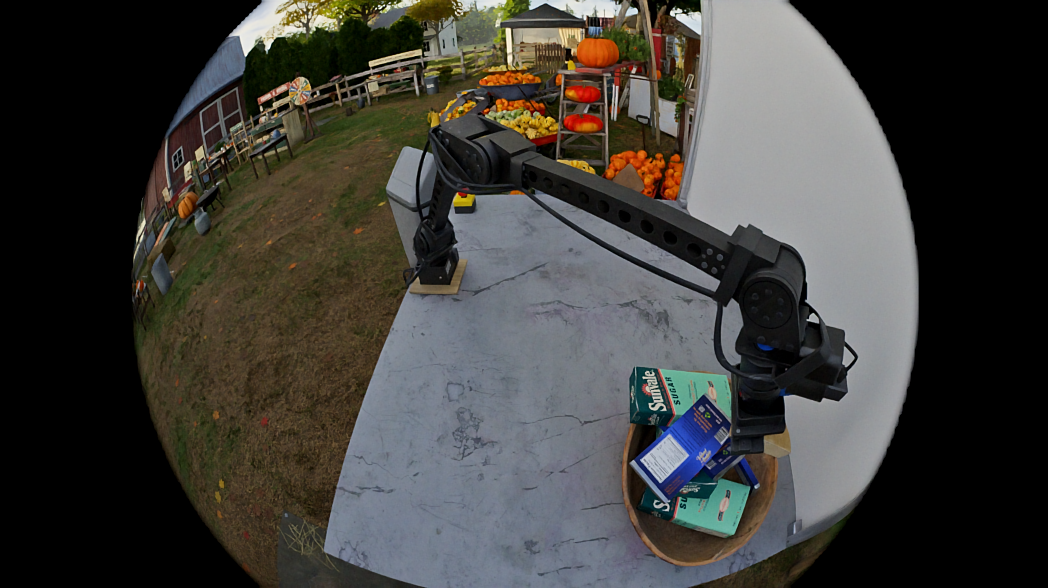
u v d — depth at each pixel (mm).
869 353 287
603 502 483
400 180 1622
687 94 3654
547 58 9249
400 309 835
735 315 764
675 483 359
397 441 576
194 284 2318
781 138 519
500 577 393
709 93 829
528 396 646
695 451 385
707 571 348
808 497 351
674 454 386
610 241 1008
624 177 2266
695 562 304
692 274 886
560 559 414
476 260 966
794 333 213
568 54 9154
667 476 367
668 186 2188
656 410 442
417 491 505
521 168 391
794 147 478
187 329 1824
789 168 515
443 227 743
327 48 8616
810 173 443
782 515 380
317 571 796
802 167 466
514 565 409
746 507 382
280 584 621
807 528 283
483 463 548
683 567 368
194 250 2920
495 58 13758
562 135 3223
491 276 911
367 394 652
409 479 521
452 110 4555
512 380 675
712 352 690
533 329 771
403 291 2034
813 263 470
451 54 8643
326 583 759
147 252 3620
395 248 2381
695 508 374
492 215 1146
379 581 838
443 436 587
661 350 707
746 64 565
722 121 787
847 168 318
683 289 843
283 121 5220
